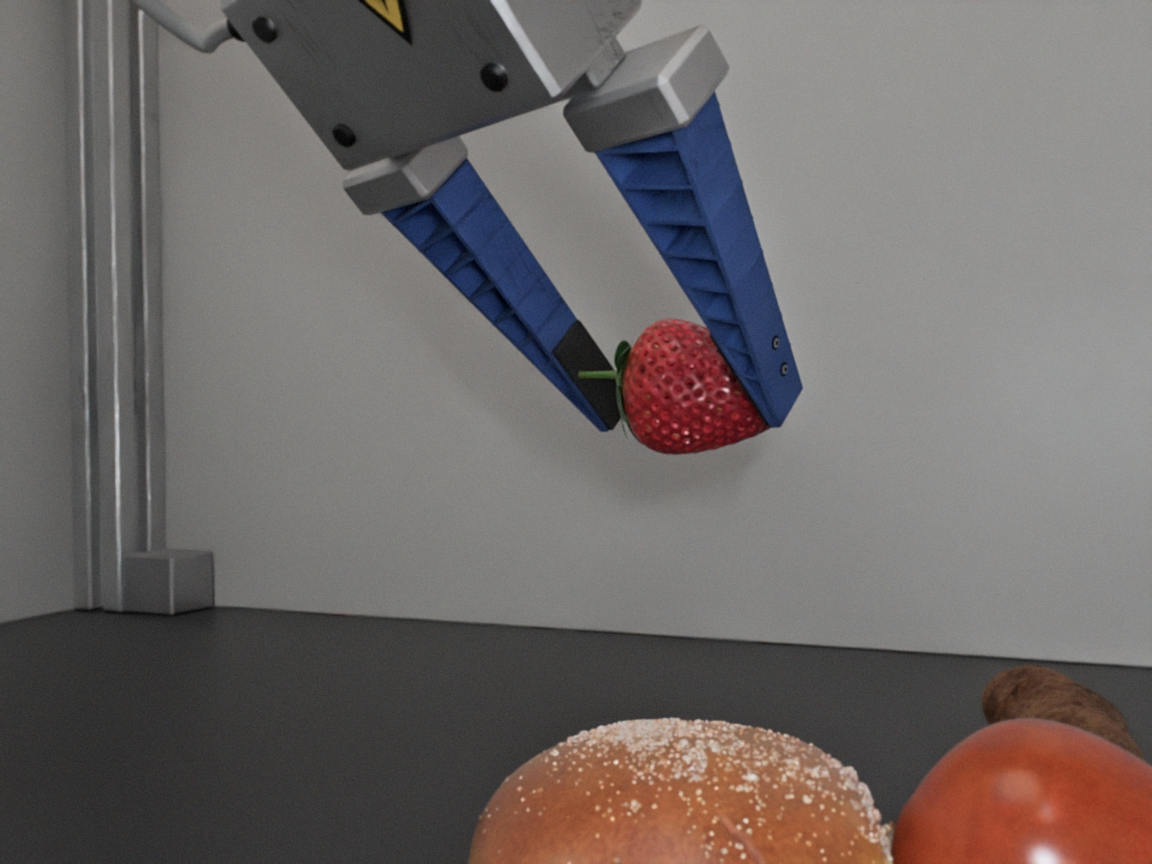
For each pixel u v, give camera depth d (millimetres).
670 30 584
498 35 223
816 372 555
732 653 542
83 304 701
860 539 547
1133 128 497
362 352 664
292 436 686
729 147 249
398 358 654
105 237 692
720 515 576
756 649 551
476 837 199
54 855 295
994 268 521
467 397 636
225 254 705
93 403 705
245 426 700
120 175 695
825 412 553
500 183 626
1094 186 504
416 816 321
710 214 247
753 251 265
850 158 547
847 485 549
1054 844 179
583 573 607
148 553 695
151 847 300
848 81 547
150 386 716
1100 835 179
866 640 547
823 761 205
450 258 318
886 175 540
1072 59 507
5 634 624
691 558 582
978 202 524
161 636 610
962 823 187
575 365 324
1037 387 514
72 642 597
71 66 703
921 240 534
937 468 532
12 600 668
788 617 562
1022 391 517
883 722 414
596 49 235
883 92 541
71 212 704
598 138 242
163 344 727
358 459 666
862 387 546
